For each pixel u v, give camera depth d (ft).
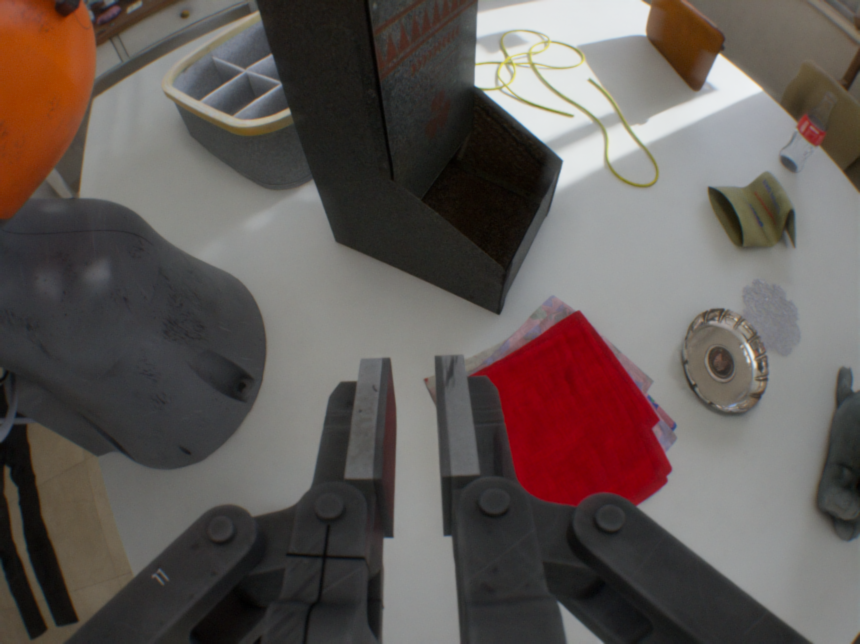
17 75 0.329
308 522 0.210
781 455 1.185
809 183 1.745
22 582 2.745
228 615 0.211
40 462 3.455
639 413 1.253
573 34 2.251
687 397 1.305
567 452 1.203
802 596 0.938
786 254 1.540
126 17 2.850
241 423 1.320
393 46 0.785
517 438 1.225
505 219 1.585
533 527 0.205
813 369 1.309
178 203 1.738
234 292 1.367
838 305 1.423
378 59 0.766
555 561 0.202
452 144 1.356
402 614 1.069
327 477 0.255
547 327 1.367
